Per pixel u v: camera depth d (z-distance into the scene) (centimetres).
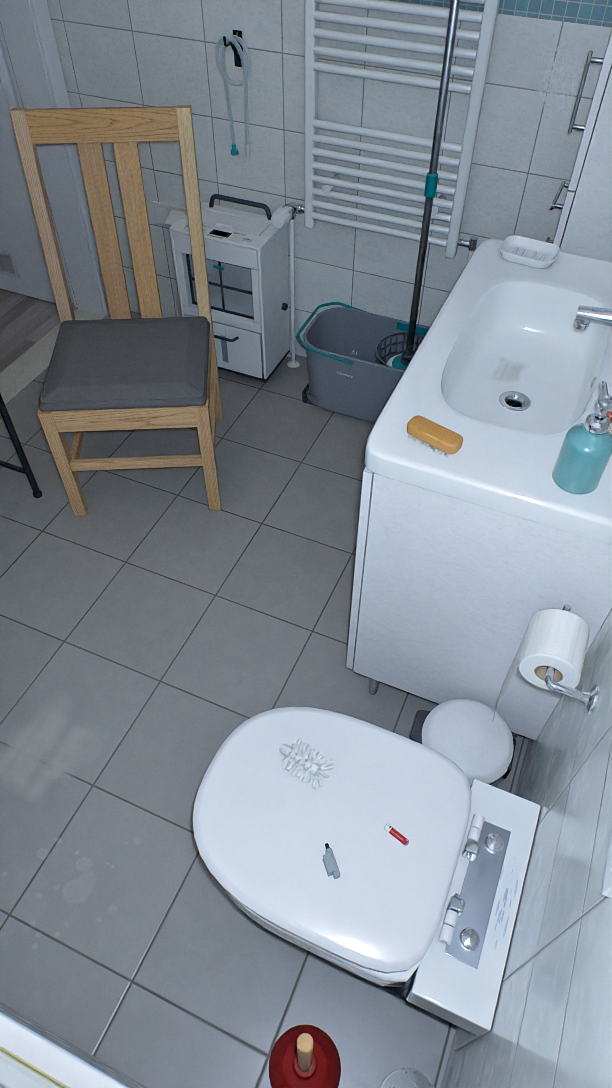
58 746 172.2
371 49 191.7
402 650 155.0
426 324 244.2
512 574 123.8
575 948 74.5
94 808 162.6
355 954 104.7
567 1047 66.3
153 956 143.5
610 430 117.3
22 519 220.0
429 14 173.8
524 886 114.5
